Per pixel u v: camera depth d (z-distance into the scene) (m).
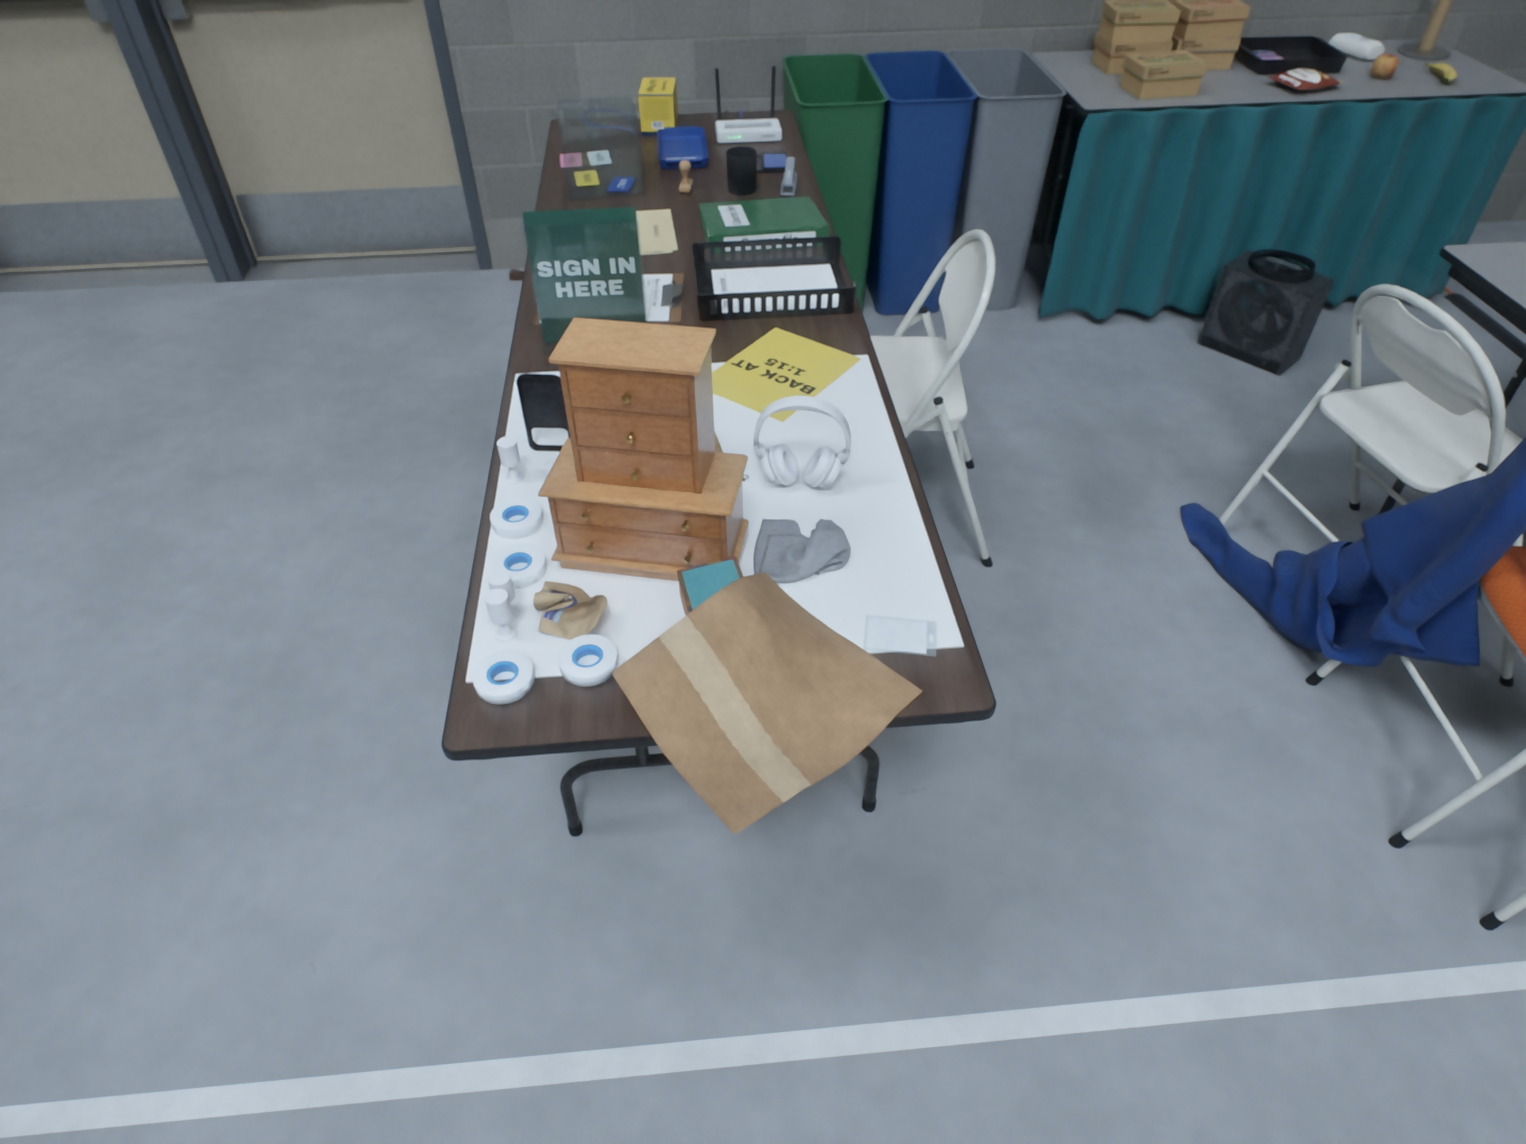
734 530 1.525
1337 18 3.590
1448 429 2.343
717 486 1.456
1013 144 3.245
